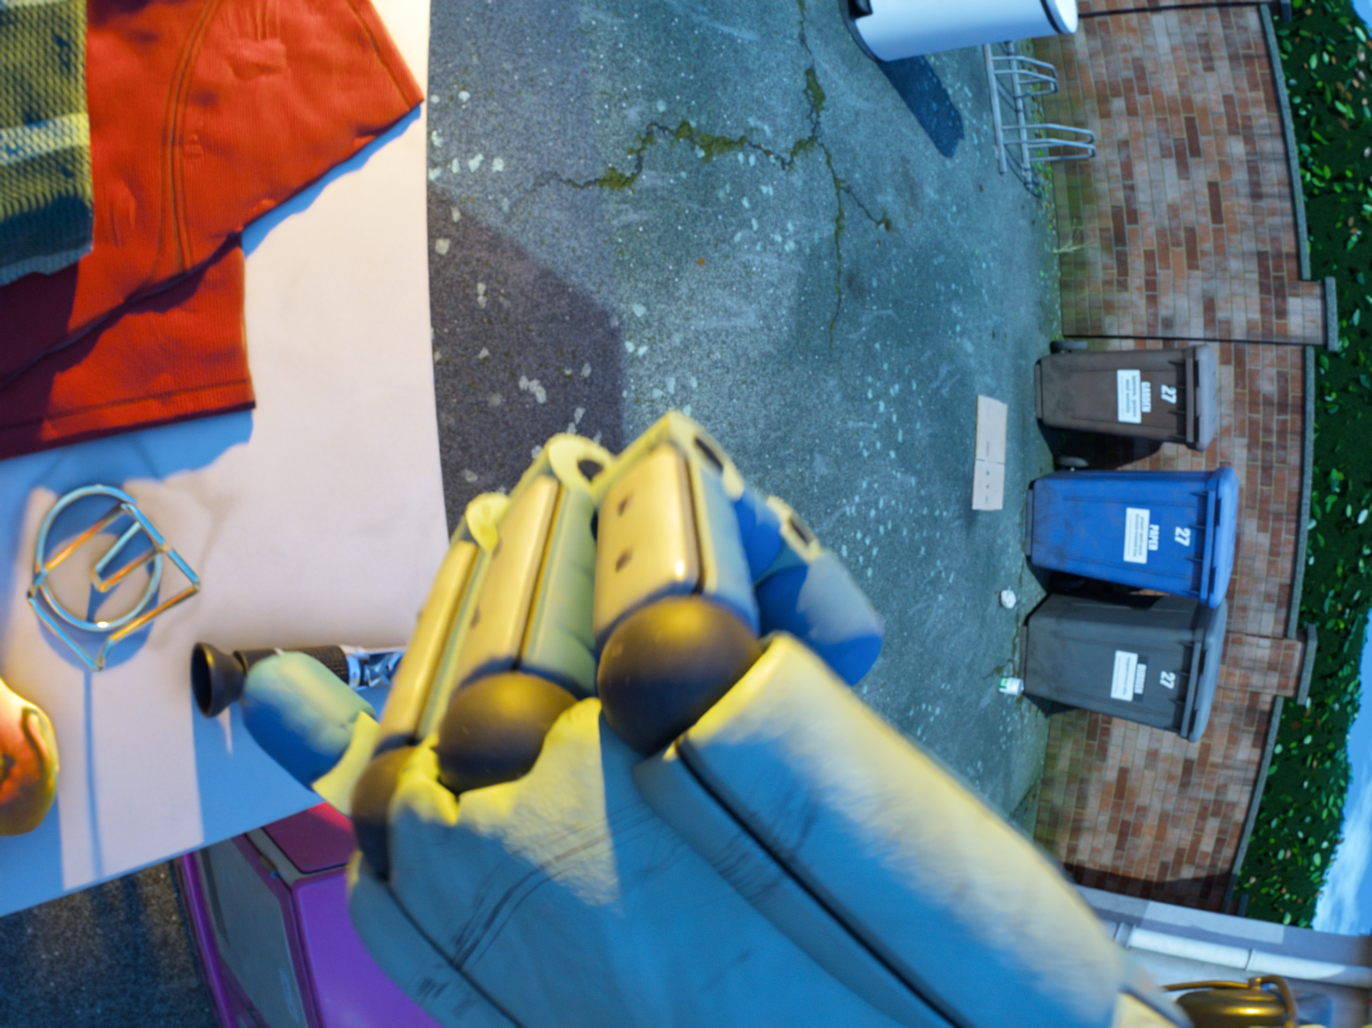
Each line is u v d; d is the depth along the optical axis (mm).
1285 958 2663
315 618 444
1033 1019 52
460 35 1225
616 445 1636
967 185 2956
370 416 463
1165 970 3011
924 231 2653
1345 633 3600
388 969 71
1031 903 55
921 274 2645
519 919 56
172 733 371
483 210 1329
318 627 446
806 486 2177
